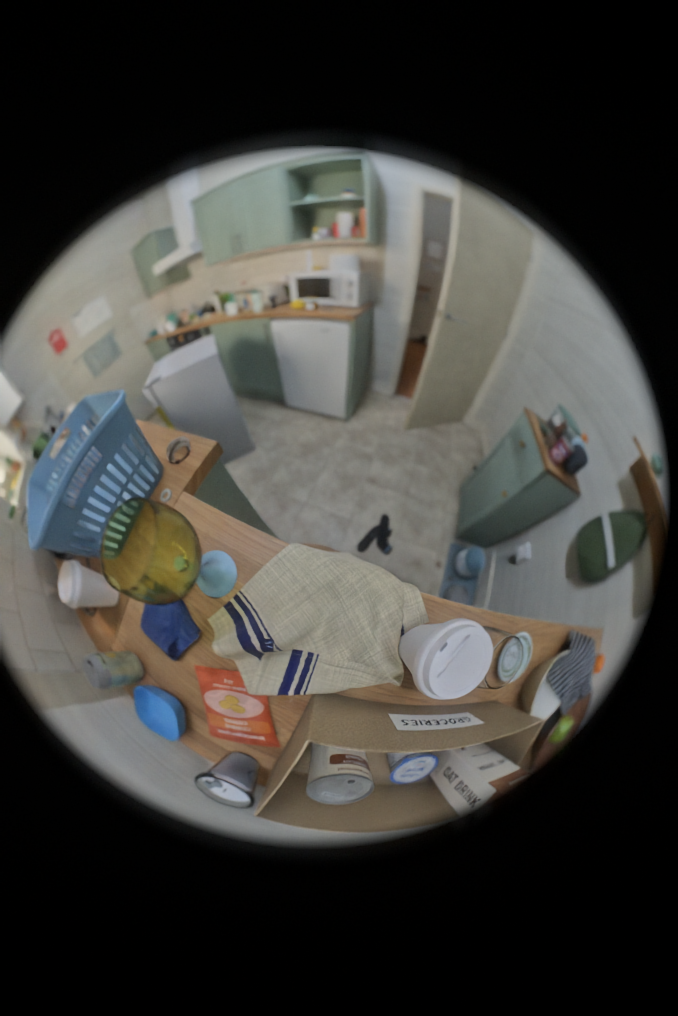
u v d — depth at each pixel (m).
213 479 0.452
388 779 0.090
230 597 0.275
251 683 0.203
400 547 1.177
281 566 0.294
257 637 0.212
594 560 0.217
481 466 1.015
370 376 1.757
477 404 1.402
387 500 1.324
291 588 0.277
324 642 0.234
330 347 1.101
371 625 0.236
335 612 0.249
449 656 0.126
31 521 0.127
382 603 0.256
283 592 0.273
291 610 0.249
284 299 1.100
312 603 0.260
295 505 1.343
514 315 0.577
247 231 0.522
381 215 0.377
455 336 0.817
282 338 1.142
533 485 0.529
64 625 0.158
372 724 0.127
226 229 0.482
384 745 0.087
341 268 0.739
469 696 0.161
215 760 0.117
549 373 0.546
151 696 0.167
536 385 0.706
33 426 0.550
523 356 0.780
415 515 1.263
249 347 1.308
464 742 0.063
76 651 0.137
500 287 0.425
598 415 0.233
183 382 0.849
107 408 0.295
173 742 0.117
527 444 0.572
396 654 0.208
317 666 0.212
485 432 1.488
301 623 0.237
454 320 0.673
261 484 1.430
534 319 0.479
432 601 0.254
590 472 0.318
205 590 0.275
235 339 1.262
